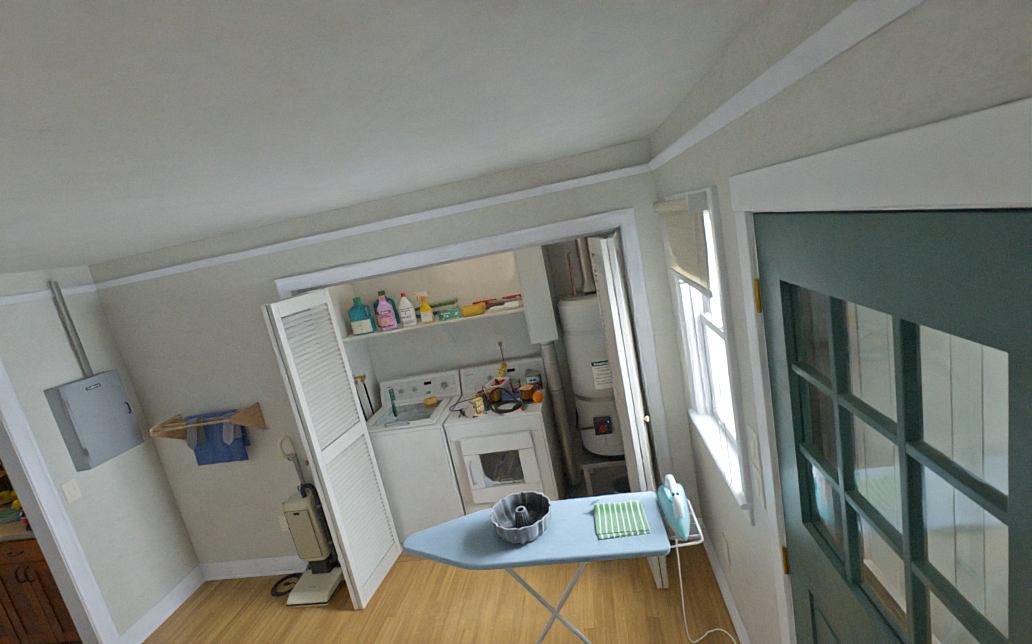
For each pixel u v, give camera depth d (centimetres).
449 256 278.1
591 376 328.2
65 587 276.7
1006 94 45.5
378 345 403.5
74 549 277.0
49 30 54.0
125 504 310.7
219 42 64.2
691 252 176.3
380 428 333.3
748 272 123.5
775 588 155.4
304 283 293.7
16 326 268.9
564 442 352.1
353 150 142.5
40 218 147.8
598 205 262.0
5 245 181.4
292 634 285.3
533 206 266.7
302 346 275.9
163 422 314.8
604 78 120.2
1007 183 44.9
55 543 270.2
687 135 158.5
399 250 282.5
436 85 99.5
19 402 264.4
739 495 170.1
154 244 273.8
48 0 49.0
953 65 51.0
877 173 63.9
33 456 265.2
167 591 328.4
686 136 160.2
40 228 163.0
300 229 287.8
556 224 265.0
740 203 120.0
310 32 66.6
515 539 186.6
